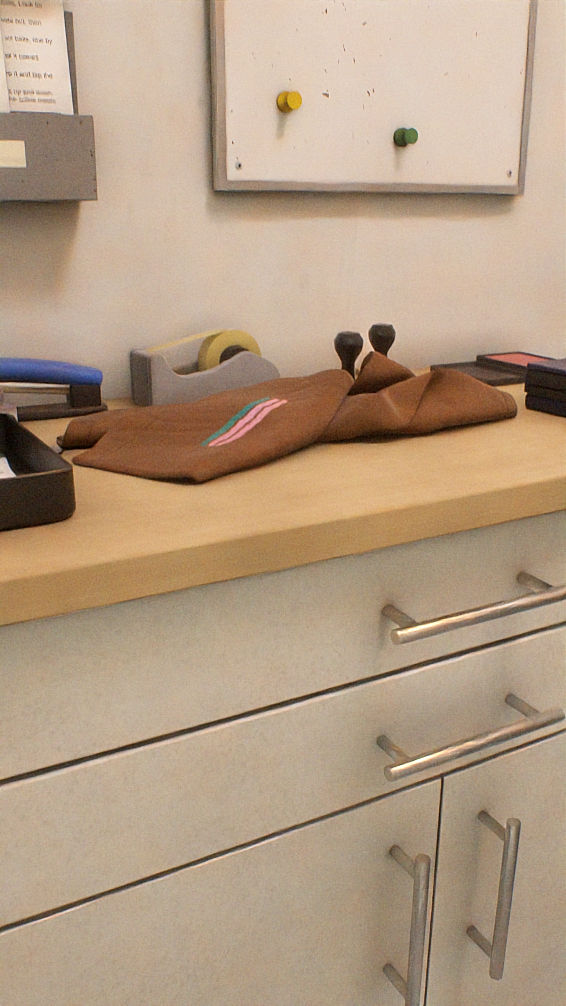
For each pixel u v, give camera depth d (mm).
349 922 710
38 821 546
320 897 685
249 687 593
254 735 607
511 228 1113
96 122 843
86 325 895
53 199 795
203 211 919
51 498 550
